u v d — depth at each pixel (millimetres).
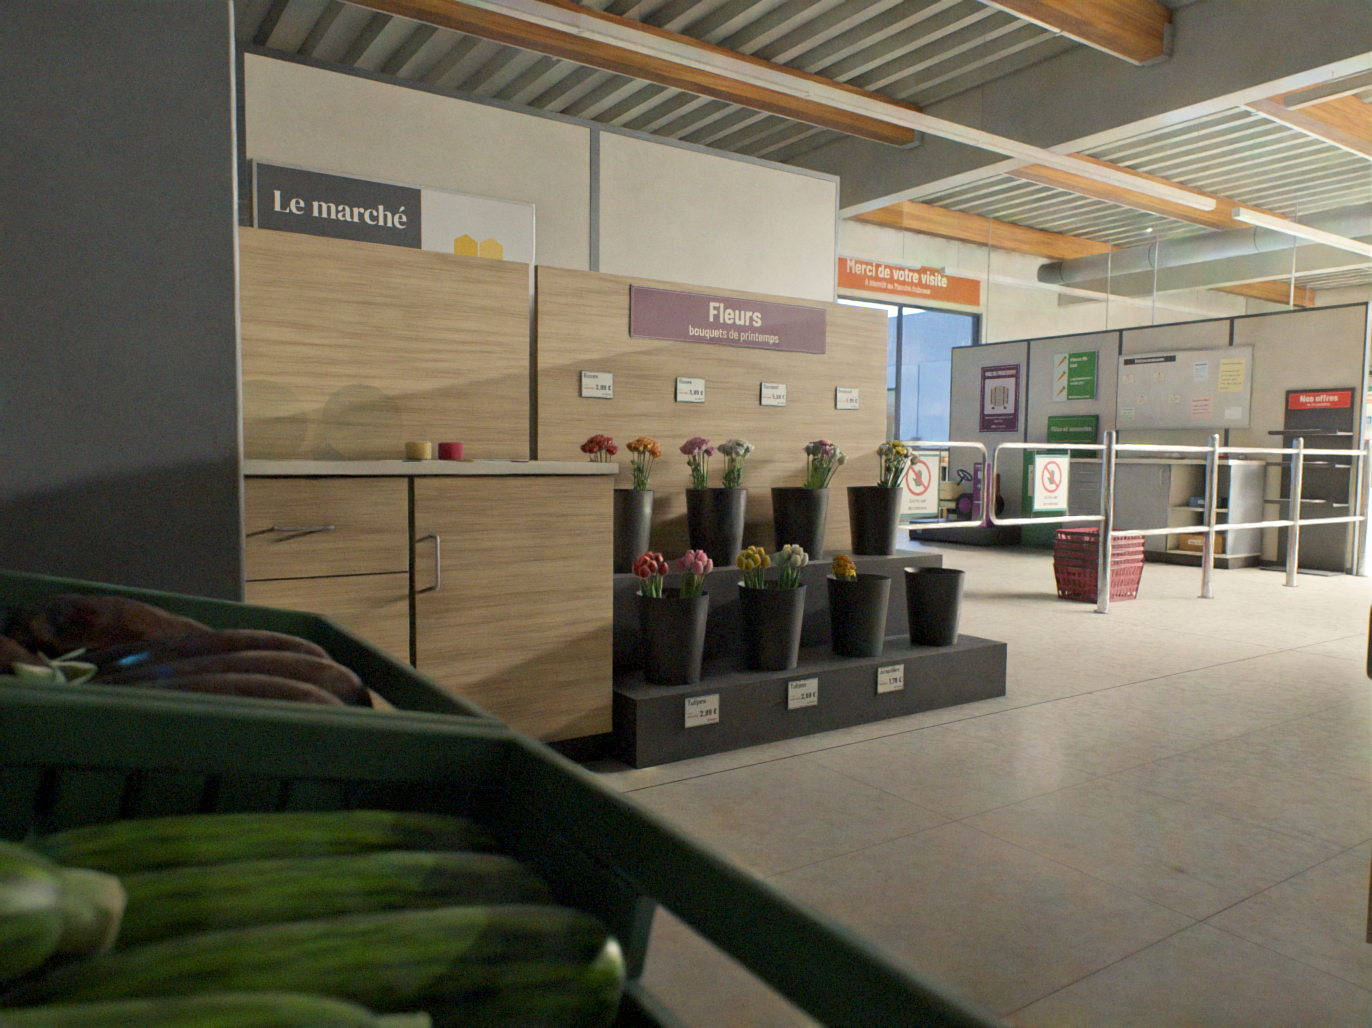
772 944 300
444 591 2443
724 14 6498
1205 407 8351
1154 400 8733
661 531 3470
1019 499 9993
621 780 2616
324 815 397
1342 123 7635
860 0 6300
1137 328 8862
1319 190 10408
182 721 394
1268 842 2239
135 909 304
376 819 406
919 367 16603
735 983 1619
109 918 259
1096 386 9225
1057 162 6946
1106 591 5504
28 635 644
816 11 6332
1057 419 9561
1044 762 2809
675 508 3497
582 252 3531
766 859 2116
